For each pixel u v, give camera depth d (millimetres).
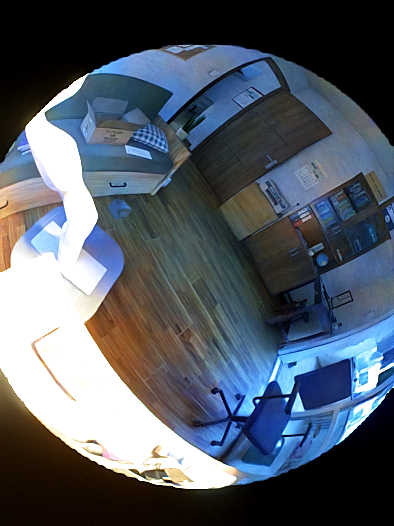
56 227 600
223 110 2303
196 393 1066
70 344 178
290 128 1722
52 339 162
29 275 178
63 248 499
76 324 210
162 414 829
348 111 957
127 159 961
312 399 840
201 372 1184
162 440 195
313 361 3044
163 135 1171
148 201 1549
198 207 2124
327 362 3163
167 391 941
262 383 1599
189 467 174
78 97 538
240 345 1615
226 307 1706
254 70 2206
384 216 1372
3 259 519
